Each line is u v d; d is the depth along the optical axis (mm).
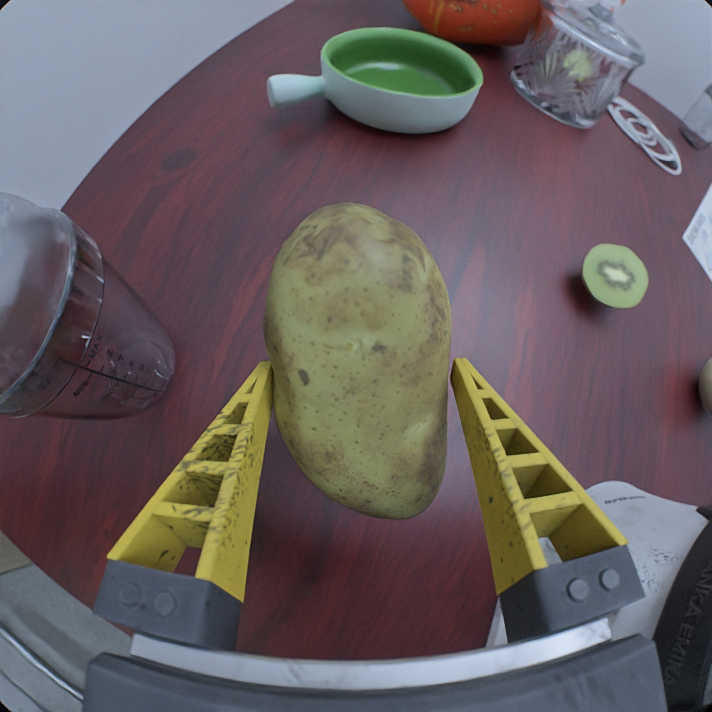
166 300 222
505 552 60
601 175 299
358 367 80
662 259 275
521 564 52
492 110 308
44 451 184
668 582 96
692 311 261
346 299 76
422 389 88
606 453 214
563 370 229
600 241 268
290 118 279
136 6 177
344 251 76
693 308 263
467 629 176
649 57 346
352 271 75
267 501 193
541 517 60
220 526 57
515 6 252
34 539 164
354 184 259
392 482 92
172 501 64
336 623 174
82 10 133
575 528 60
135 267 227
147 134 268
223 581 53
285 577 180
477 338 230
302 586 180
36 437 185
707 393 211
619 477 210
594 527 55
